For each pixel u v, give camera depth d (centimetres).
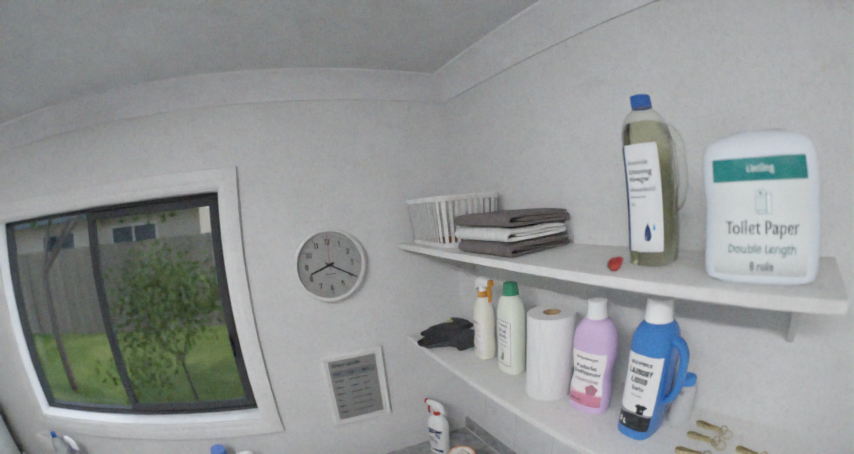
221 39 71.2
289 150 110.2
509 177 105.5
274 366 106.8
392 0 69.8
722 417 40.4
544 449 94.0
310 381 112.1
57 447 48.0
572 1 65.7
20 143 56.4
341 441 116.0
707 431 39.1
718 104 43.7
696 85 47.3
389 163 125.6
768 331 35.4
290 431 107.5
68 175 71.8
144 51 61.8
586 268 54.3
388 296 125.4
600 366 58.9
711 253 33.7
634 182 49.2
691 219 53.2
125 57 59.9
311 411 111.6
